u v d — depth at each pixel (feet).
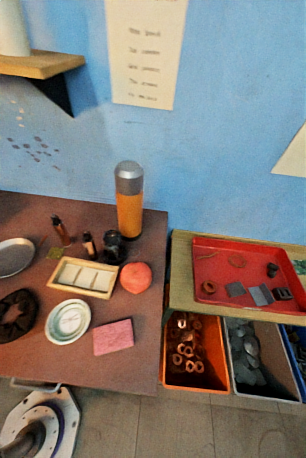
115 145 1.708
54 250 1.766
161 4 1.028
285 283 2.297
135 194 1.462
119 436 2.915
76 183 2.110
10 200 2.193
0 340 1.233
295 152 1.580
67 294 1.512
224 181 1.893
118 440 2.886
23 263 1.635
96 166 1.906
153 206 2.274
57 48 1.223
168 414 3.131
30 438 2.407
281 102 1.330
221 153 1.667
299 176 1.751
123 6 1.047
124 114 1.495
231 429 3.076
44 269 1.641
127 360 1.251
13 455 2.038
